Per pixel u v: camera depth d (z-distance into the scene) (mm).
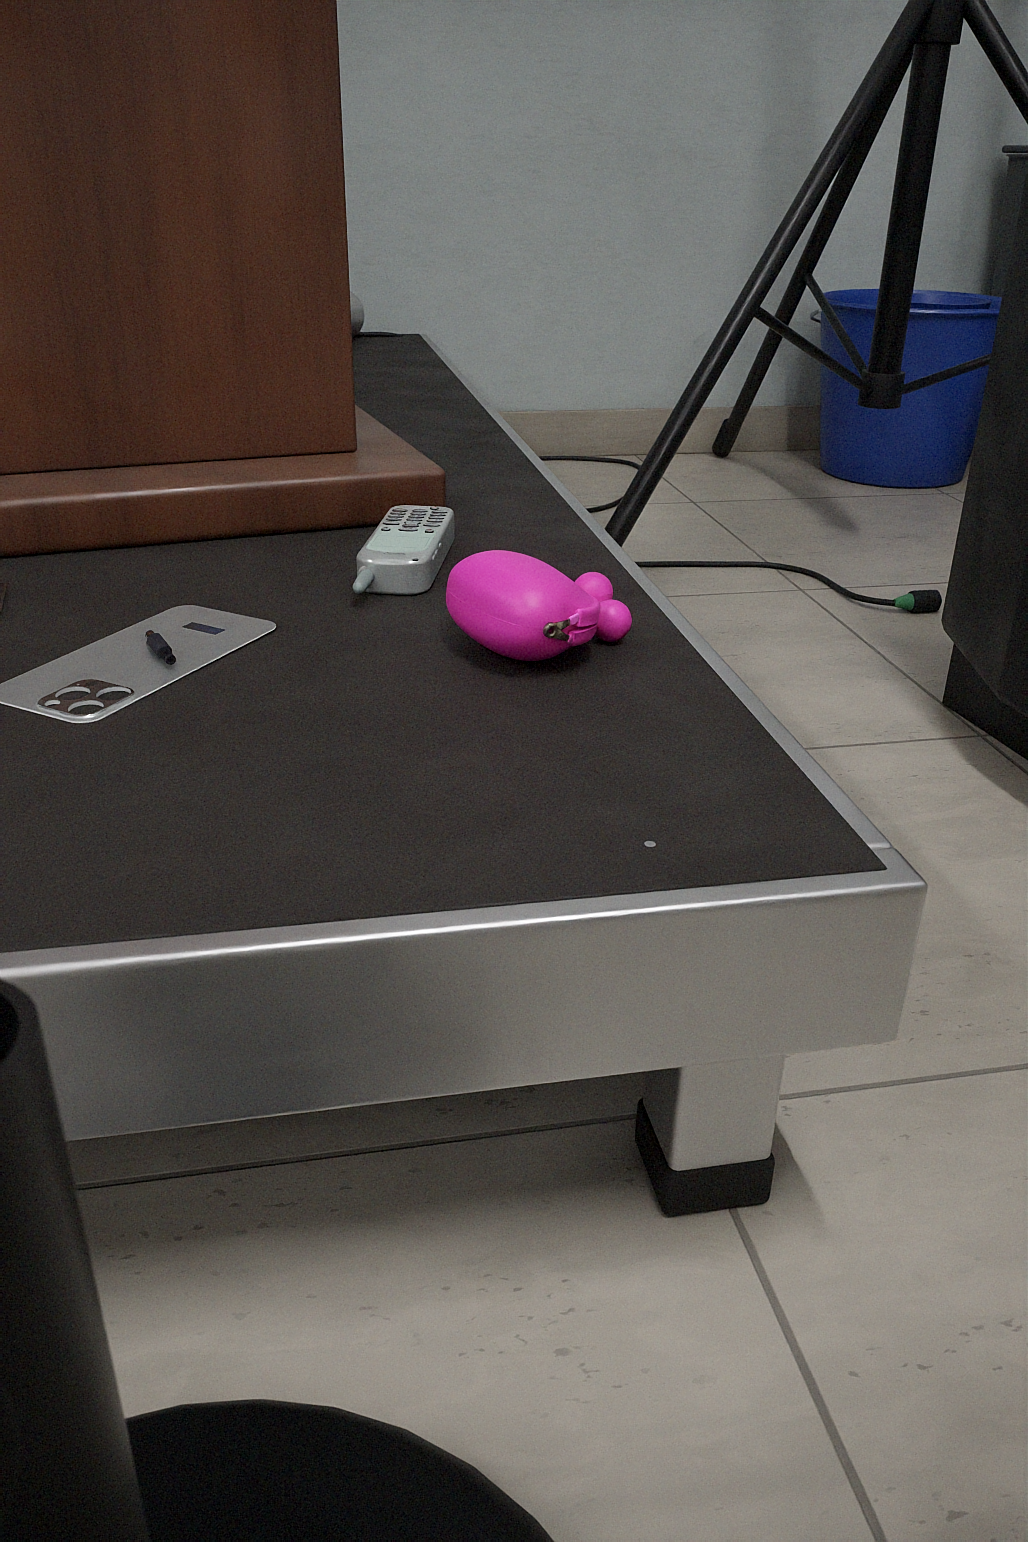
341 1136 611
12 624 694
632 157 1813
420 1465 427
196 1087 440
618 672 643
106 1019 419
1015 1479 457
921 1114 631
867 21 1789
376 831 489
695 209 1864
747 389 1852
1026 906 809
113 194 793
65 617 705
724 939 455
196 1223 560
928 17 1264
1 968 405
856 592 1393
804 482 1864
